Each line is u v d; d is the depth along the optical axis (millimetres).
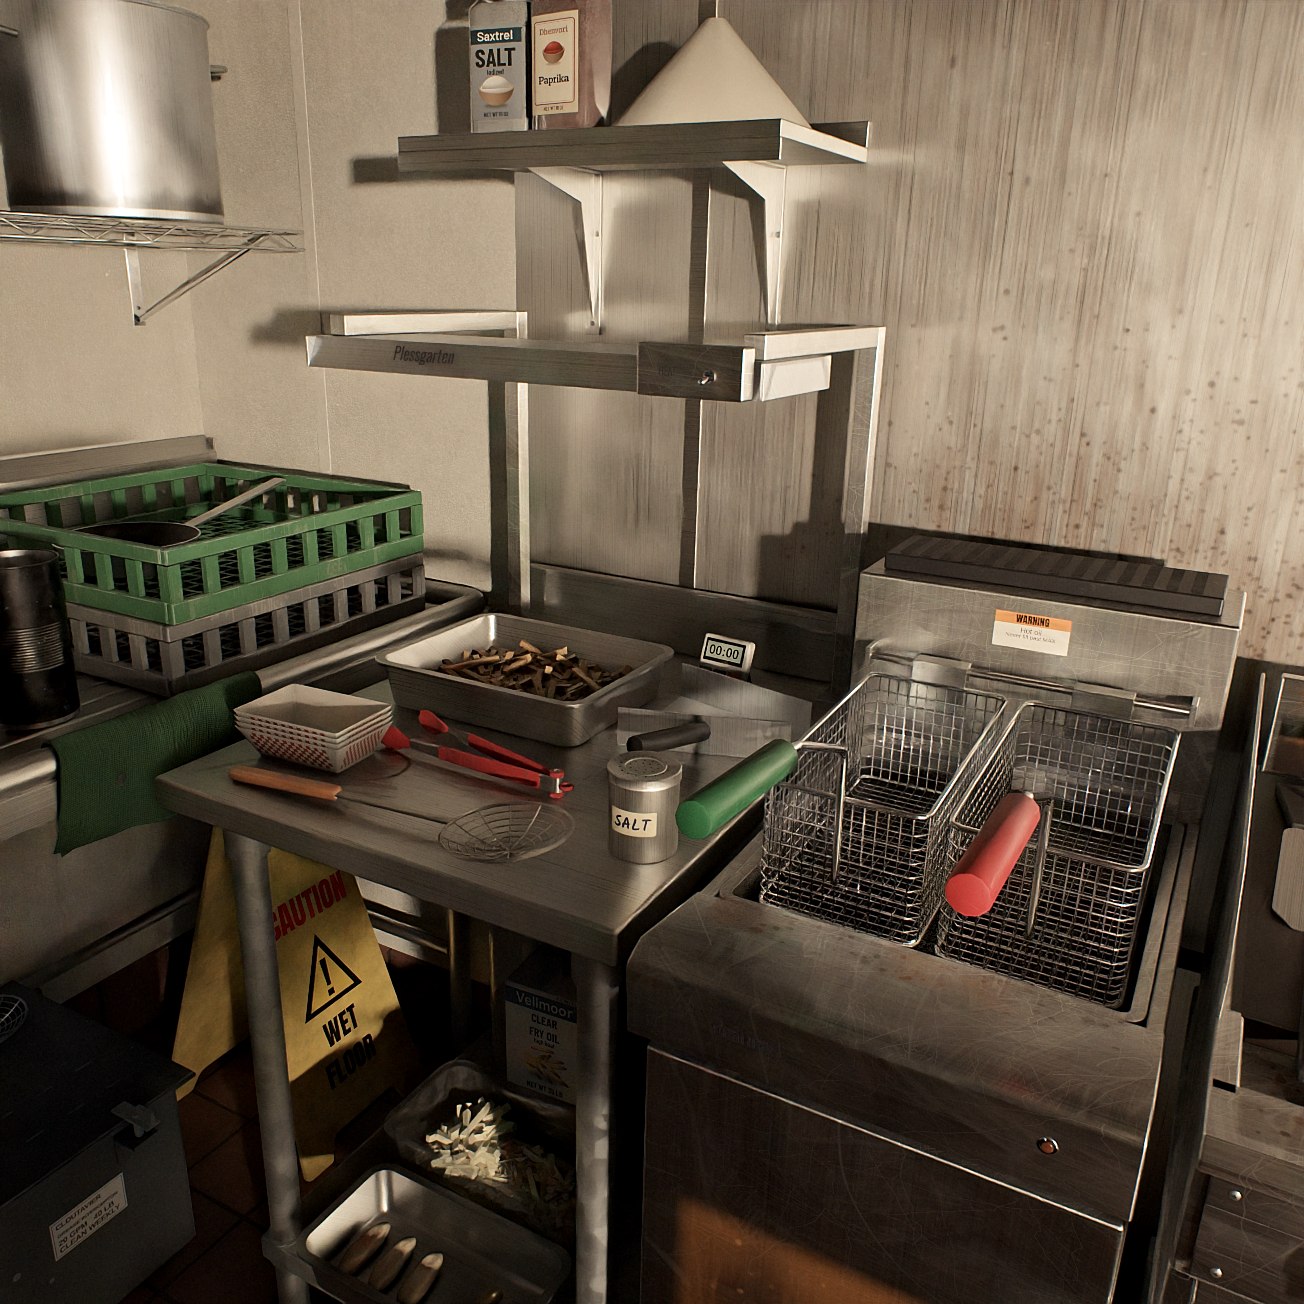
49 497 1746
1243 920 963
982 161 1323
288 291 1908
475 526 1847
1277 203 1193
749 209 1477
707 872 1121
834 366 1478
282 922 1830
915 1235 890
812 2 1368
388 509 1727
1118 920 890
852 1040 829
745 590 1633
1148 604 1174
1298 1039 800
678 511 1652
